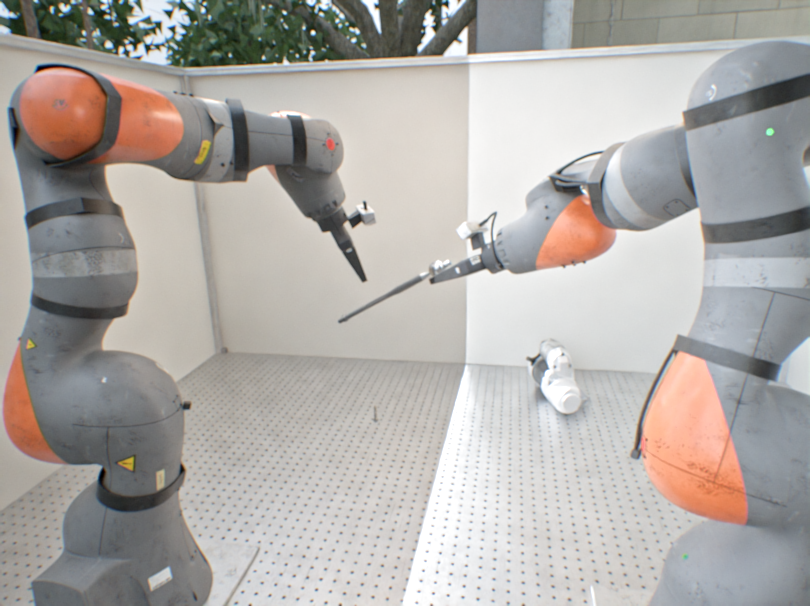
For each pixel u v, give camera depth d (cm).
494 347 192.9
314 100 180.1
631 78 161.9
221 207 196.6
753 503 64.4
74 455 81.8
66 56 138.1
